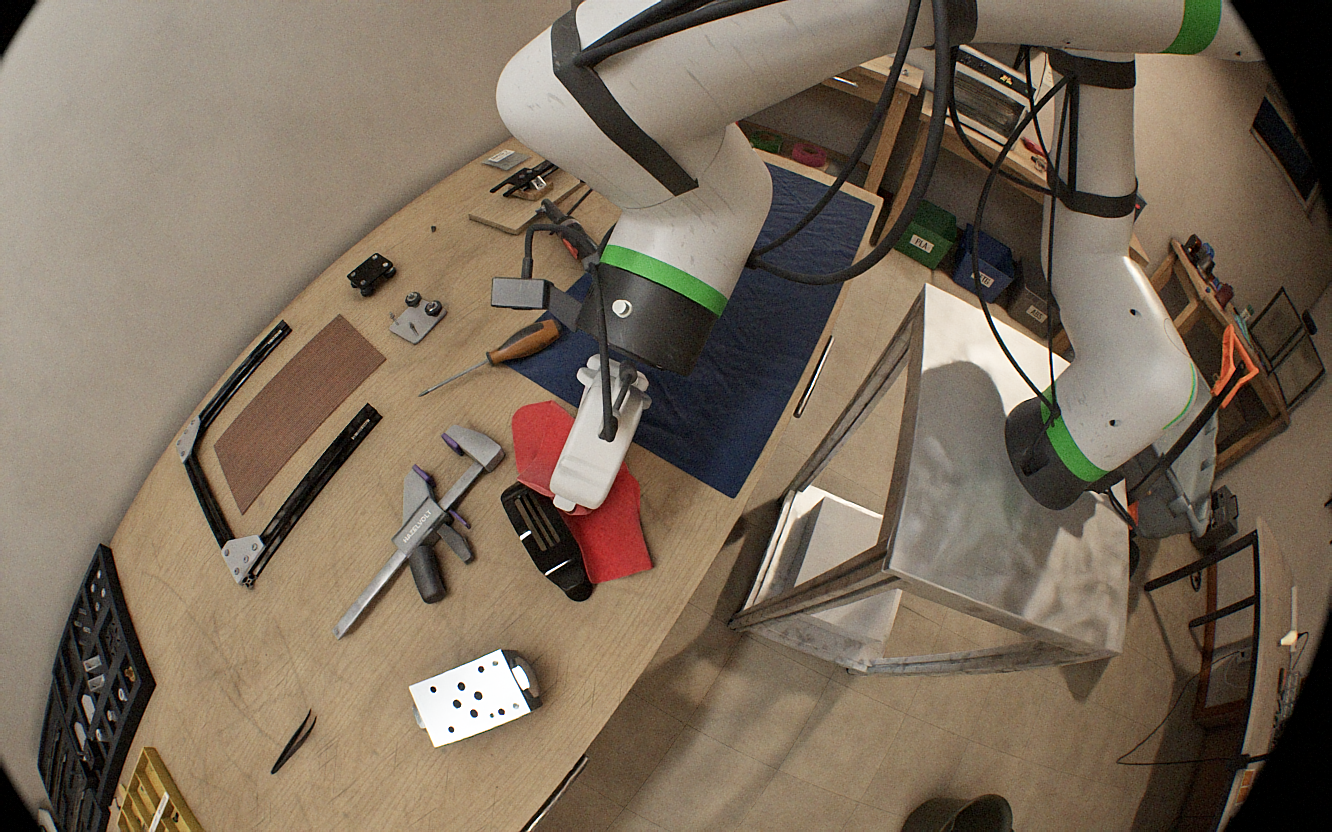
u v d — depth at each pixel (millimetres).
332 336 548
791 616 686
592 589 374
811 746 930
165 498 411
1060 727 777
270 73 361
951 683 967
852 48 136
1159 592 915
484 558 395
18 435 172
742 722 987
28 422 190
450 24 560
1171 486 597
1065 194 259
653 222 280
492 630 359
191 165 335
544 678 337
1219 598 671
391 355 527
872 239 2018
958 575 345
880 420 1460
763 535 1268
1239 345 371
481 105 747
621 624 363
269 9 286
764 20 129
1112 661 840
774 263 597
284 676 314
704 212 269
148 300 362
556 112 185
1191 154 593
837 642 959
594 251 334
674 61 153
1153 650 785
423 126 667
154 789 173
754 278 580
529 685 298
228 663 309
